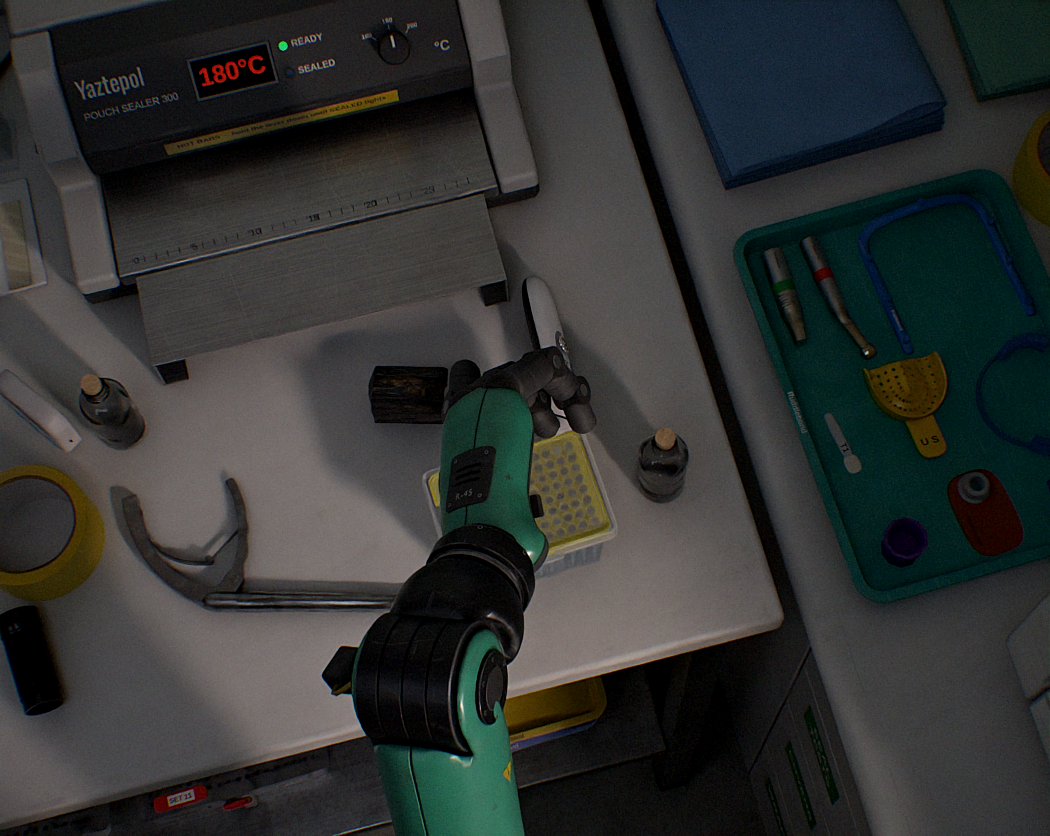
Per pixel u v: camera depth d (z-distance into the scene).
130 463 1.363
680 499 1.334
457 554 0.958
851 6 1.456
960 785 1.242
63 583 1.304
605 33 1.689
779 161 1.421
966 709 1.263
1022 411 1.347
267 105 1.361
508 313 1.401
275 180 1.403
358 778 1.881
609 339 1.389
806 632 1.415
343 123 1.421
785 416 1.357
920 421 1.336
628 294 1.404
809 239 1.393
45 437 1.375
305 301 1.359
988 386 1.356
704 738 2.145
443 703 0.873
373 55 1.361
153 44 1.336
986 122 1.453
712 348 1.526
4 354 1.405
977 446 1.337
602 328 1.393
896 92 1.421
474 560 0.952
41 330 1.412
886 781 1.245
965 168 1.436
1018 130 1.448
